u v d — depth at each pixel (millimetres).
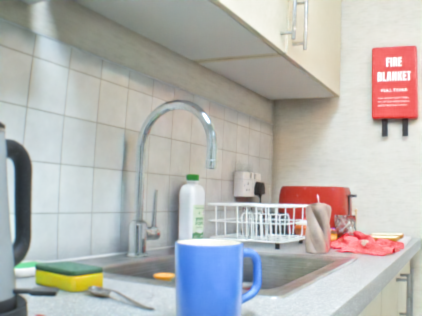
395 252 1303
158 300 631
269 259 1195
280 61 1433
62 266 662
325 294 727
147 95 1196
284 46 1345
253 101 1854
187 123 1381
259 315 582
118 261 949
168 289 712
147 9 1011
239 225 1694
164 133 1268
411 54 1882
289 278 1173
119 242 1074
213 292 505
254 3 1150
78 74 956
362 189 1910
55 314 506
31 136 832
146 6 994
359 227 1895
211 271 506
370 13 1991
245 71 1551
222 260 513
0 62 759
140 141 1066
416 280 1813
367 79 1960
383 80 1898
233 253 524
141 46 1184
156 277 873
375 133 1924
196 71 1450
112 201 1057
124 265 930
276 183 2005
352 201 1915
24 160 542
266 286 1184
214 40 1234
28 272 699
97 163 1013
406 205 1859
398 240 1551
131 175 1129
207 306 501
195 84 1444
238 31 1166
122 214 1090
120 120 1092
